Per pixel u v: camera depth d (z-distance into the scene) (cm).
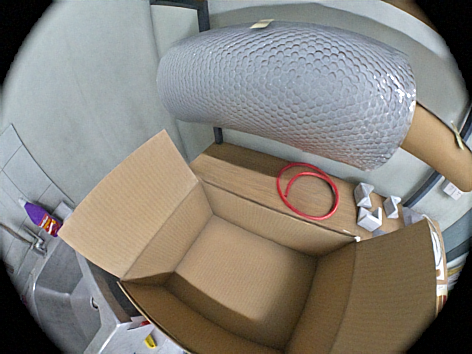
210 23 31.0
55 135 22.5
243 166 54.3
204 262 30.1
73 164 32.6
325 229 19.1
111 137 46.6
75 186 34.7
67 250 24.4
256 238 34.1
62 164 27.8
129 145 56.7
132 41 34.3
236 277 27.3
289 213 21.5
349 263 15.1
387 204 31.7
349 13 12.3
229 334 16.3
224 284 26.1
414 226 7.4
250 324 18.9
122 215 16.0
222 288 25.4
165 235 22.8
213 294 24.4
